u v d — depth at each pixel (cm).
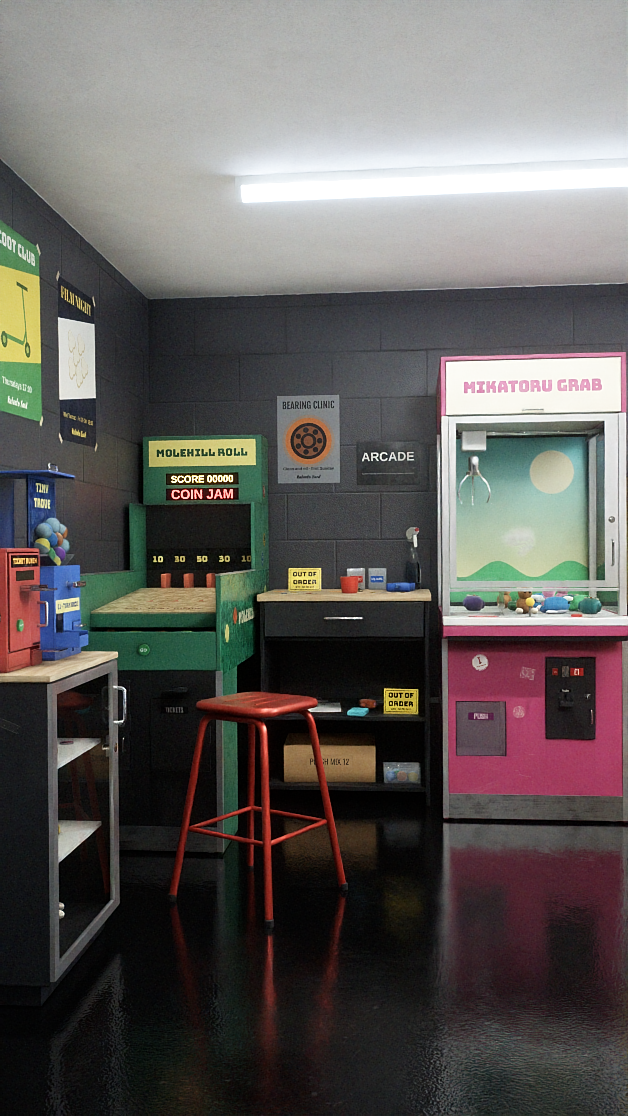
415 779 432.0
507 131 294.9
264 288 470.3
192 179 331.2
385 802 430.1
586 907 303.0
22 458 328.1
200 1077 207.1
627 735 393.2
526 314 469.3
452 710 400.2
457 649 399.7
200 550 460.0
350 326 477.6
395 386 475.8
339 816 408.2
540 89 268.0
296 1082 204.8
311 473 480.1
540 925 288.9
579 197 351.1
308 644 477.3
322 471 479.5
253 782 336.6
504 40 242.0
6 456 315.1
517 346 469.9
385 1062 212.5
